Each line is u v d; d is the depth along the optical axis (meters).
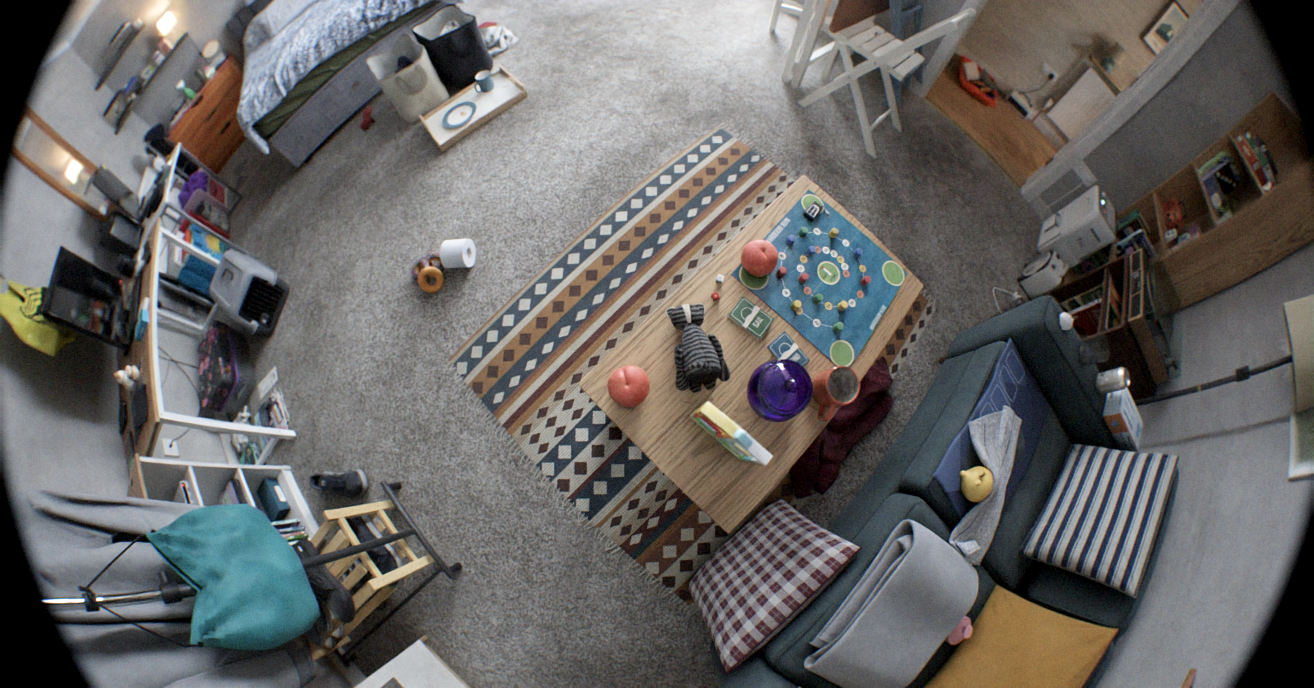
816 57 1.548
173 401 0.769
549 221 1.387
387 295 1.303
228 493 0.718
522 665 0.944
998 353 0.815
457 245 1.243
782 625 0.679
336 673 0.738
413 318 1.278
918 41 0.908
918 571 0.575
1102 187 1.009
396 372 1.221
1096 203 0.966
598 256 1.343
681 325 0.786
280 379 1.191
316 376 1.203
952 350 1.101
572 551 1.077
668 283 1.317
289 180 1.508
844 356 0.813
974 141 1.616
